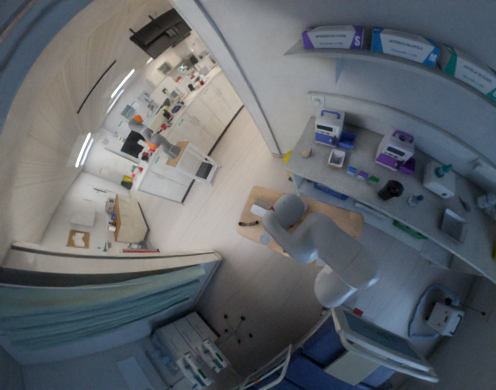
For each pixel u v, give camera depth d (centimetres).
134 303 62.4
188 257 140.4
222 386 82.9
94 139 331.7
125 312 57.2
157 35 87.4
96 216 240.3
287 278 141.2
